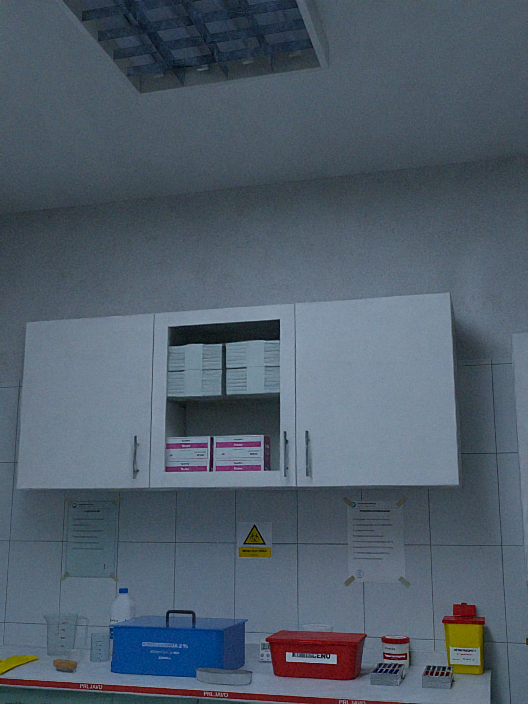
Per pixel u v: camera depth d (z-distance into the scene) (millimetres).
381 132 2979
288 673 2671
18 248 3719
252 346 3009
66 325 3184
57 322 3198
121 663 2736
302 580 3073
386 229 3258
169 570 3222
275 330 3275
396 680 2537
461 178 3215
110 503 3342
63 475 3062
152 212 3565
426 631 2918
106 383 3088
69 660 2786
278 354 2979
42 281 3650
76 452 3066
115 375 3084
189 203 3524
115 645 2754
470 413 3024
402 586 2970
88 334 3150
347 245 3290
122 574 3272
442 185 3230
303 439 2838
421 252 3201
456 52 2467
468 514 2957
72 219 3670
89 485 3025
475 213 3172
